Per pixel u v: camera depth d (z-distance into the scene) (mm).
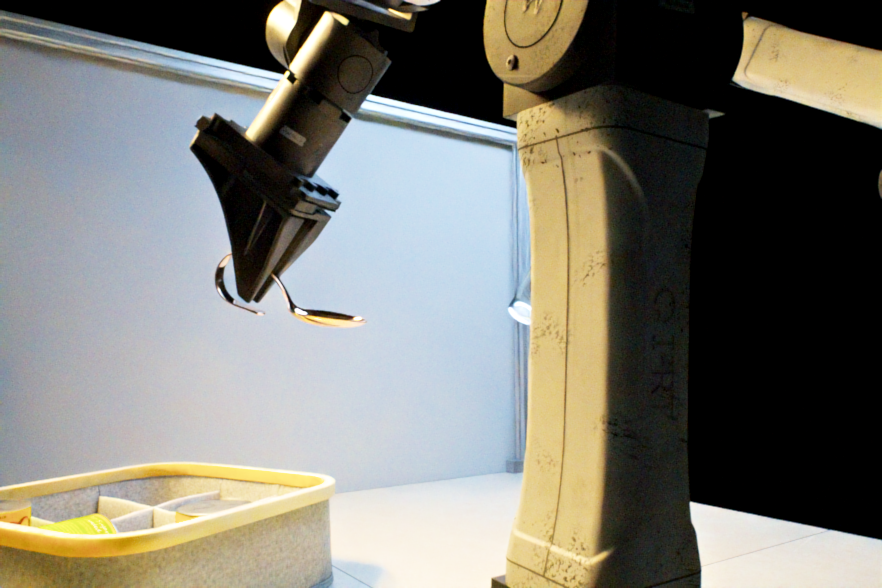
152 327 1144
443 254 1483
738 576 810
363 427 1347
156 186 1164
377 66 493
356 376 1346
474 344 1512
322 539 776
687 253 277
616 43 247
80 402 1077
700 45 278
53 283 1068
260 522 691
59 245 1076
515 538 283
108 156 1125
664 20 264
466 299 1509
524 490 287
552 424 278
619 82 250
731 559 877
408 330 1420
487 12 290
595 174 260
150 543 576
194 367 1177
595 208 262
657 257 263
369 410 1357
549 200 282
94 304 1098
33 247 1056
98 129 1120
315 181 521
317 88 484
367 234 1383
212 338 1197
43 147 1074
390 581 798
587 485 260
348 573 828
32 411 1040
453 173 1514
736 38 288
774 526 1042
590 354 263
